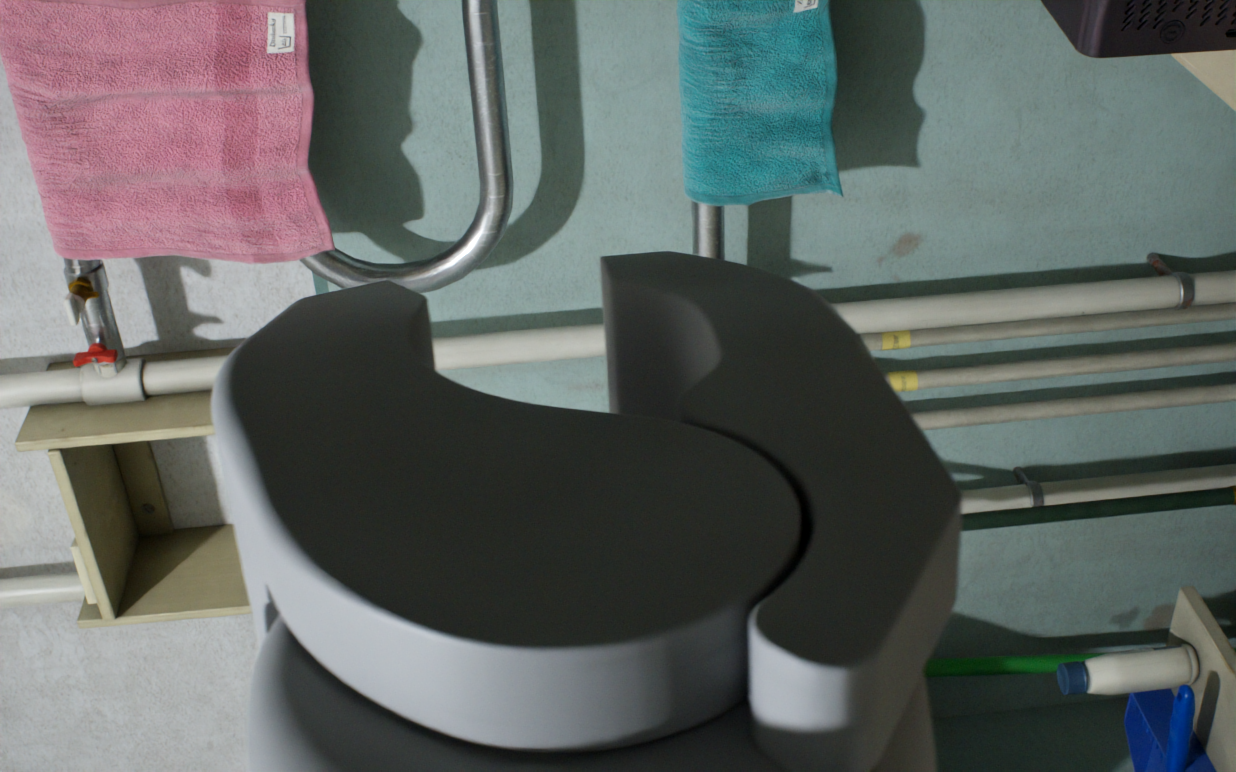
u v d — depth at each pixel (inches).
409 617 4.65
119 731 70.33
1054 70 55.27
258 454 5.76
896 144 56.42
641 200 56.74
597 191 56.34
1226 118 57.13
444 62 52.79
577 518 5.16
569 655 4.46
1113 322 59.16
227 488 6.32
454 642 4.53
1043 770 72.09
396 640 4.69
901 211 58.13
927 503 5.12
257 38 47.82
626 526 5.09
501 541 5.05
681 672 4.59
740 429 5.72
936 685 73.97
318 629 5.05
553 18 52.25
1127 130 57.02
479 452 5.67
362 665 4.89
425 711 4.76
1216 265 61.06
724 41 49.54
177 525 63.55
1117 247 60.07
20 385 54.88
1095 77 55.59
